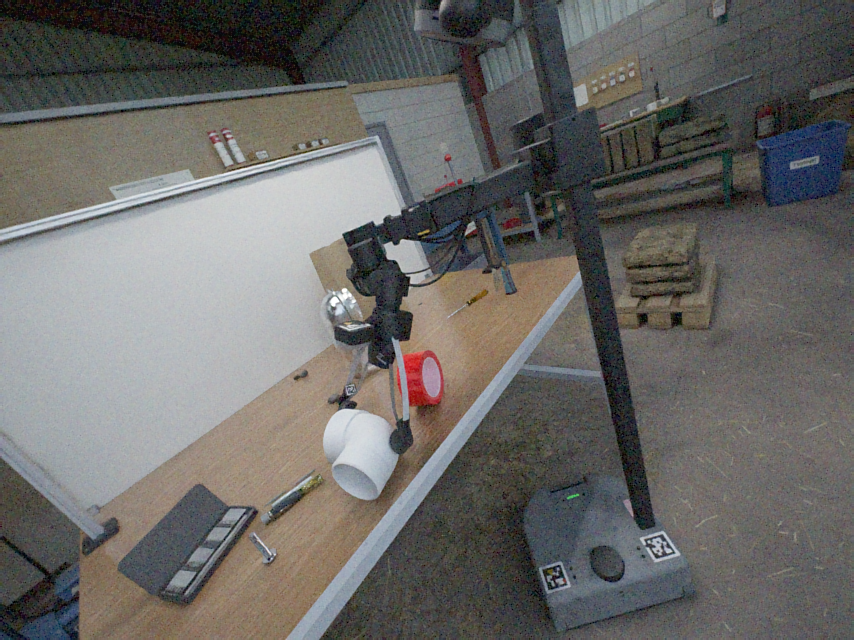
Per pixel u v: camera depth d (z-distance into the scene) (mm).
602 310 633
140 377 894
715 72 4394
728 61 4280
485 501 1277
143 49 6841
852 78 3751
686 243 1674
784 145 2386
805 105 4049
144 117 1962
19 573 1608
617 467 1204
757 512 937
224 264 1037
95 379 833
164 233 932
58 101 5992
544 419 1532
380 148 1439
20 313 748
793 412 1145
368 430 565
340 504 562
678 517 998
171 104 2035
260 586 480
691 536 945
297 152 2412
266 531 568
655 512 1032
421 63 6970
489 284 1243
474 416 686
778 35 3946
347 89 2945
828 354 1291
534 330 846
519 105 5977
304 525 550
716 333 1614
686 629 789
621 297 1941
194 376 980
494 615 950
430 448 602
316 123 2735
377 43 7278
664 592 802
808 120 4093
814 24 3760
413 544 1229
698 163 4608
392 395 572
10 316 738
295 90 2582
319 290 1258
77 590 1042
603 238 3352
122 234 871
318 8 7655
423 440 627
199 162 2157
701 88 4544
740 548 882
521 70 5967
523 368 1555
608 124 5296
